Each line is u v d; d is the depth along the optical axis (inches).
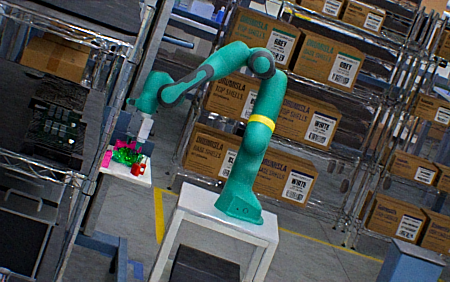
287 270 235.16
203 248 228.80
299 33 257.25
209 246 231.59
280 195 267.12
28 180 144.19
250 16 255.34
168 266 184.19
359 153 279.55
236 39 256.44
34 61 202.38
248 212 176.44
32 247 122.61
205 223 171.49
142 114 174.10
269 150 271.25
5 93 138.49
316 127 263.50
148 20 111.69
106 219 224.09
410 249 51.94
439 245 274.13
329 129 263.86
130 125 176.15
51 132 118.99
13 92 140.55
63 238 140.73
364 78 278.52
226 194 176.37
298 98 263.87
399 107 262.88
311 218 285.86
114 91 183.10
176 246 223.65
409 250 51.68
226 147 262.85
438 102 264.61
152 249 216.46
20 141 119.88
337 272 247.22
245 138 171.76
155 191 256.98
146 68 182.58
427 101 264.21
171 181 262.56
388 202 272.55
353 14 257.28
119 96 113.42
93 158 123.98
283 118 262.34
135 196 247.31
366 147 278.57
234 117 261.13
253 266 187.23
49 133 119.30
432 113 265.13
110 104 183.60
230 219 173.68
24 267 123.12
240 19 255.33
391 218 271.17
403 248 51.64
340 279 242.86
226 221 171.77
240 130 278.94
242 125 278.65
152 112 174.07
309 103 262.51
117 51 159.47
